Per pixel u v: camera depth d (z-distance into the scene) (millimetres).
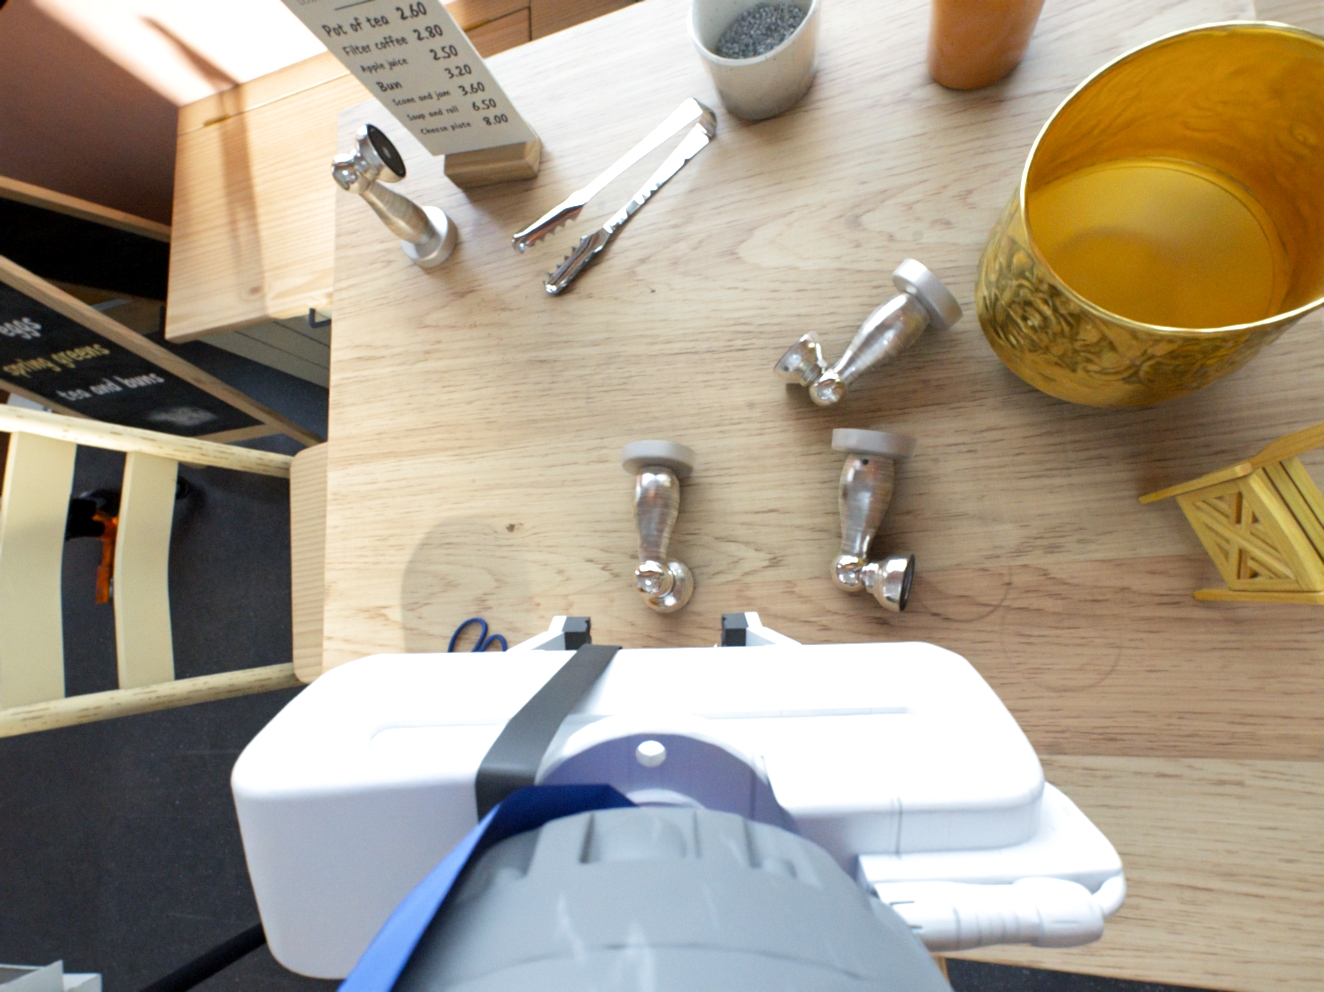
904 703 159
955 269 379
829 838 126
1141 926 312
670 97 455
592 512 431
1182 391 299
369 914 125
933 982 71
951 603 356
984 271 326
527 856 83
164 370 1184
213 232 1022
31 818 1619
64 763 1608
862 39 416
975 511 359
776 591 387
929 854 127
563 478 441
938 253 383
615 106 469
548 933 61
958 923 112
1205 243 334
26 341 1108
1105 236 355
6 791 1660
